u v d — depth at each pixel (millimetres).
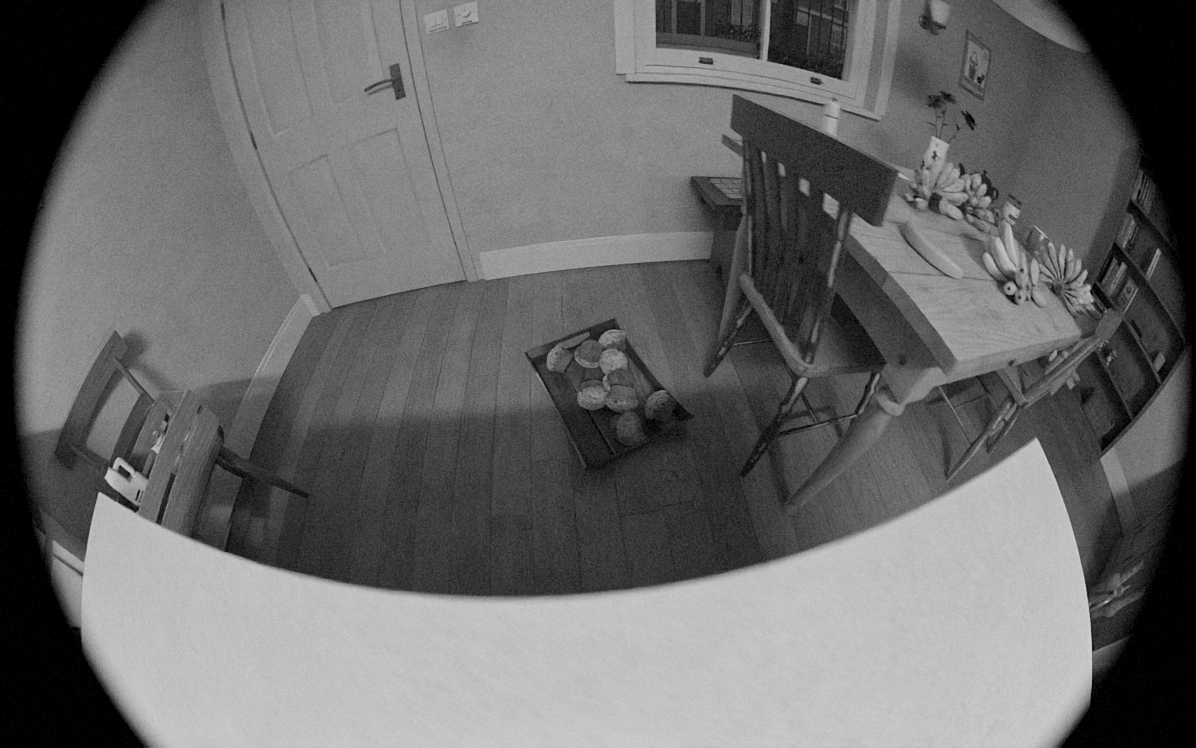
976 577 127
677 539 906
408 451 1101
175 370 692
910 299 365
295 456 1077
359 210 1288
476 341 1413
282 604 141
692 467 1040
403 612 152
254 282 1161
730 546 880
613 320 1359
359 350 1427
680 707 122
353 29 684
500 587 833
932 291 377
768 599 153
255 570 151
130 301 445
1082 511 549
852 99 1108
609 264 1699
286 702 96
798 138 429
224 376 972
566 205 1459
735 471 1022
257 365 1194
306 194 1149
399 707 115
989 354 298
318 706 102
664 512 958
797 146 438
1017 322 339
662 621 152
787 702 114
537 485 1025
